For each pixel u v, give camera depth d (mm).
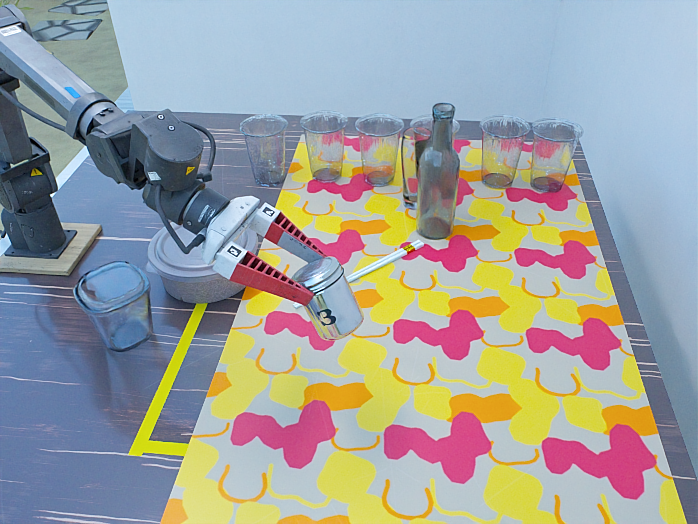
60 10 4579
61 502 757
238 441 816
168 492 763
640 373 888
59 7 4635
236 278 713
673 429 814
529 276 1054
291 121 1522
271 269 723
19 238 1110
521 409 844
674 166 1319
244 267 702
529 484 758
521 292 1024
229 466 788
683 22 1305
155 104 2856
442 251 1113
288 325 979
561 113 2324
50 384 900
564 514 727
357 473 775
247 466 787
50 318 1007
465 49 2564
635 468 771
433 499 746
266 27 2588
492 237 1141
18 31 818
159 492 763
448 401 857
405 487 759
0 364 933
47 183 1062
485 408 846
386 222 1185
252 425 835
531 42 2521
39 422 849
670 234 1325
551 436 810
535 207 1211
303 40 2606
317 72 2687
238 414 849
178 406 864
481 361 911
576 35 2157
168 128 691
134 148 707
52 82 775
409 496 750
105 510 747
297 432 824
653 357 910
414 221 1185
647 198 1460
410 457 791
